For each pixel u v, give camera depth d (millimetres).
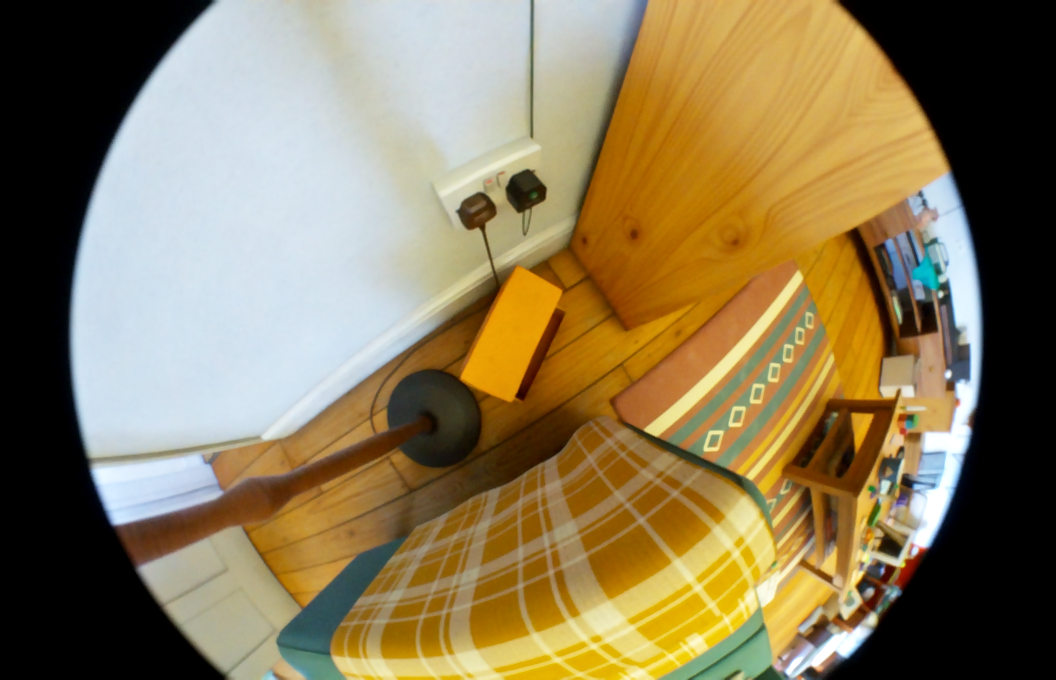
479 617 175
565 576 193
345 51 98
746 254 263
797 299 789
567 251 806
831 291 802
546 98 261
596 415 745
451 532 422
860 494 279
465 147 282
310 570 642
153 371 128
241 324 251
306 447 723
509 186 343
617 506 262
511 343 514
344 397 749
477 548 326
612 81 266
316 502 695
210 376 251
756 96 124
